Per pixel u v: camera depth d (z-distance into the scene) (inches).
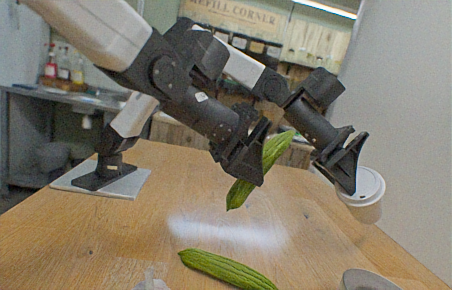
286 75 100.50
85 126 80.25
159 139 78.61
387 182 31.36
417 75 29.91
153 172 32.39
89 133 100.04
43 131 96.27
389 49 35.44
